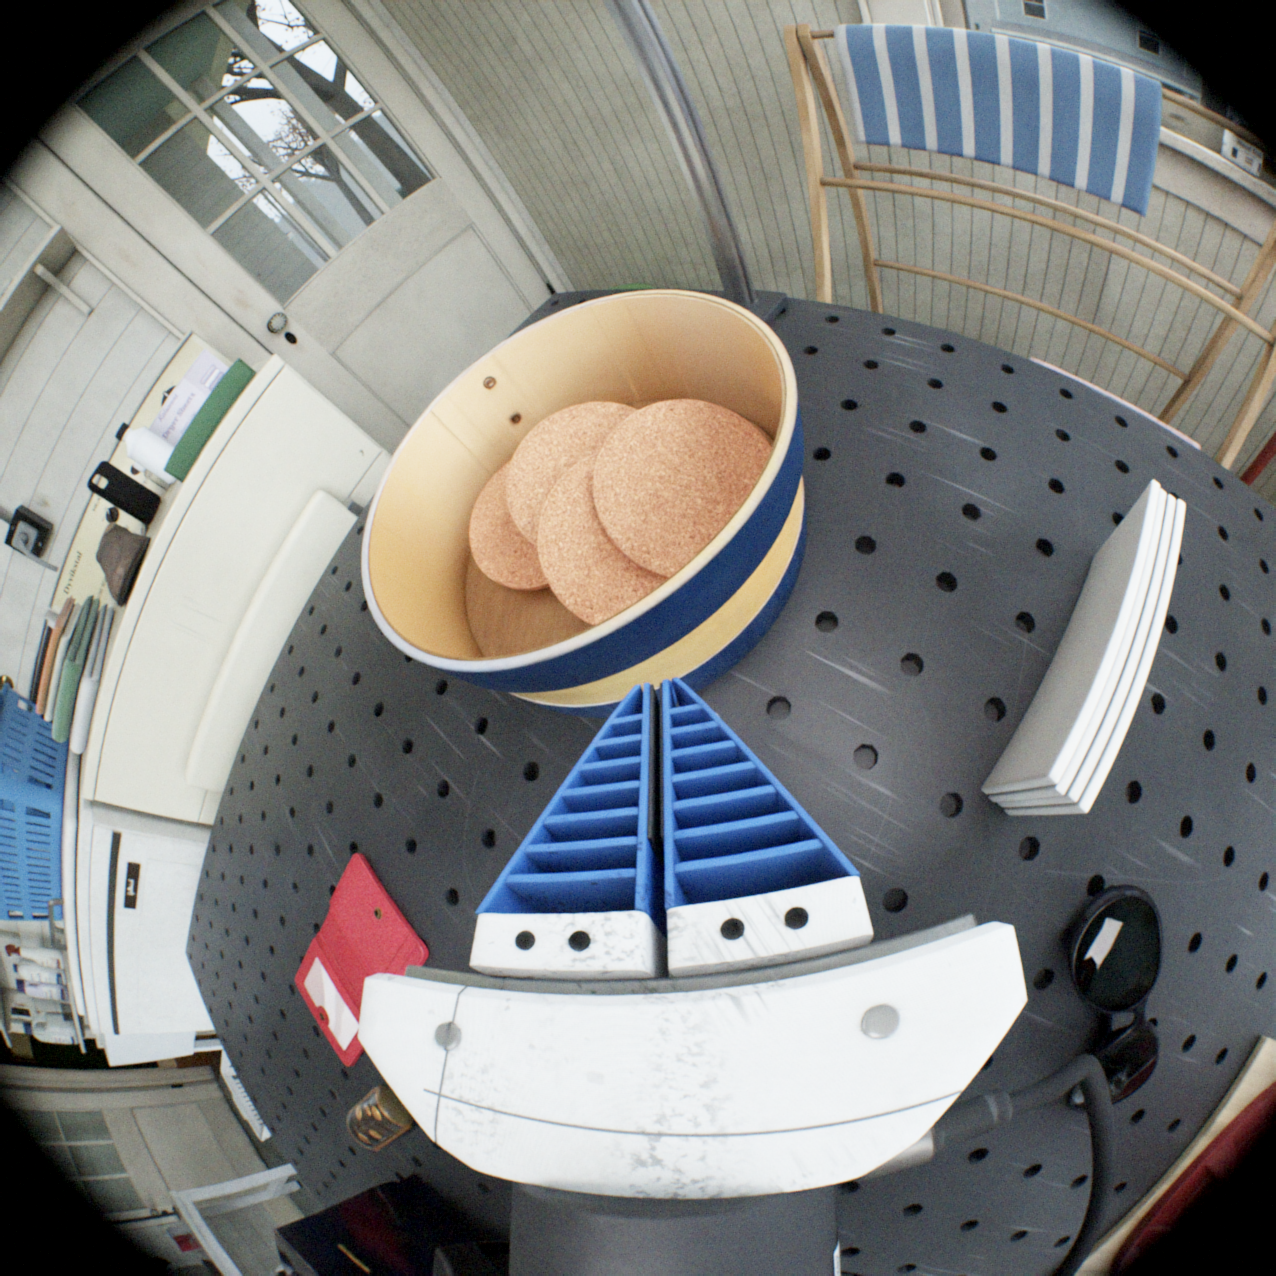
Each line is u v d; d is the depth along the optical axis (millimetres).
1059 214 347
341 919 269
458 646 268
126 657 336
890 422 259
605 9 309
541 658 161
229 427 363
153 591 351
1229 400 308
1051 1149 69
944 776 185
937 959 51
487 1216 142
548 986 75
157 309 446
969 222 502
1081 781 104
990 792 166
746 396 264
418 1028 57
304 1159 187
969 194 445
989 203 283
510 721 280
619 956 71
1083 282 429
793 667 231
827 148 522
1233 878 82
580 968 71
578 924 78
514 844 251
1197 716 127
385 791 300
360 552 420
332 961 262
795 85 274
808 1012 51
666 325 250
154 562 341
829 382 287
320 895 292
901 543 231
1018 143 191
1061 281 467
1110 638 113
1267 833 75
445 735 296
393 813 290
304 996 258
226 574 436
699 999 57
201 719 447
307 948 279
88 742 312
